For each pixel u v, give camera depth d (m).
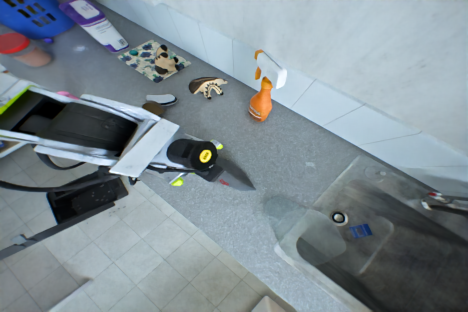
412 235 0.463
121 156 0.120
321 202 0.360
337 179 0.378
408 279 0.392
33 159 1.294
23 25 0.483
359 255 0.491
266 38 0.300
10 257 1.056
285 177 0.382
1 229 1.114
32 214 1.149
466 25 0.150
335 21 0.210
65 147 0.100
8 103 0.092
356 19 0.195
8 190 1.207
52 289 0.998
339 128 0.392
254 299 0.989
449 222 0.348
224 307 0.974
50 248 1.076
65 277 1.020
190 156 0.138
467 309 0.301
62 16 0.527
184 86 0.476
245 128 0.428
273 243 0.333
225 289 1.006
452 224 0.347
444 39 0.166
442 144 0.263
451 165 0.288
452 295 0.326
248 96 0.465
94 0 0.621
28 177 1.243
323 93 0.323
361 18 0.191
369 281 0.443
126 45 0.518
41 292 0.992
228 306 0.976
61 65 0.501
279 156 0.401
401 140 0.307
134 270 1.037
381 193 0.390
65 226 0.698
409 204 0.360
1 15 0.444
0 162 1.283
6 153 1.204
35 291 0.994
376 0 0.171
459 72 0.181
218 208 0.356
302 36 0.254
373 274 0.451
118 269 1.038
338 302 0.299
